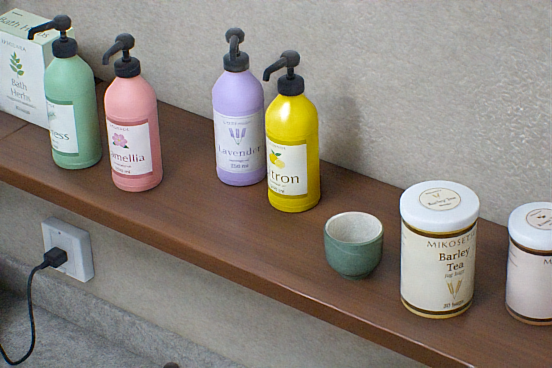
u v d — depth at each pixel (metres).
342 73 1.837
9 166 1.930
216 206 1.836
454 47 1.712
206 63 1.980
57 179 1.899
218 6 1.918
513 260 1.595
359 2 1.769
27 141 1.982
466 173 1.786
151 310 2.307
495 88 1.702
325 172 1.895
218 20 1.929
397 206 1.824
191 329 2.265
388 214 1.809
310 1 1.816
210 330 2.237
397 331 1.617
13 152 1.959
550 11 1.608
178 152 1.947
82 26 2.103
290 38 1.865
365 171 1.888
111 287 2.346
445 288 1.609
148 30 2.021
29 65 1.967
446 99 1.754
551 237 1.558
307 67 1.869
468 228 1.582
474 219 1.581
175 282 2.237
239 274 1.732
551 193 1.720
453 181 1.805
